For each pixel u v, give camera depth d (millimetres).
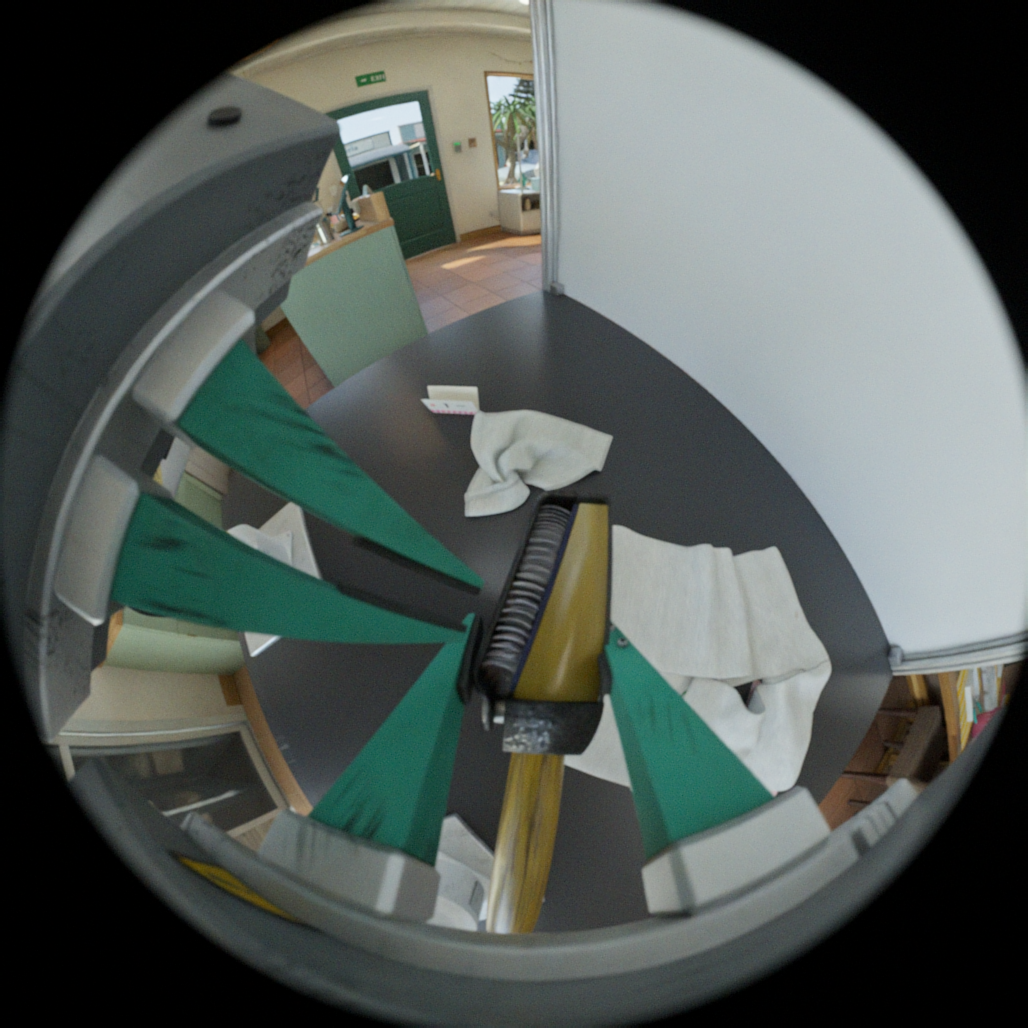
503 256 2346
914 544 168
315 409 514
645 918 117
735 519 362
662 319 448
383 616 52
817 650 238
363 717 291
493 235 2765
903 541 189
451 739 51
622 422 439
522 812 57
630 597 329
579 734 61
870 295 110
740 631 283
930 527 135
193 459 1013
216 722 650
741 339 335
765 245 193
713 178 168
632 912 129
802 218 120
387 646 329
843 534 309
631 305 485
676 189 224
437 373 513
